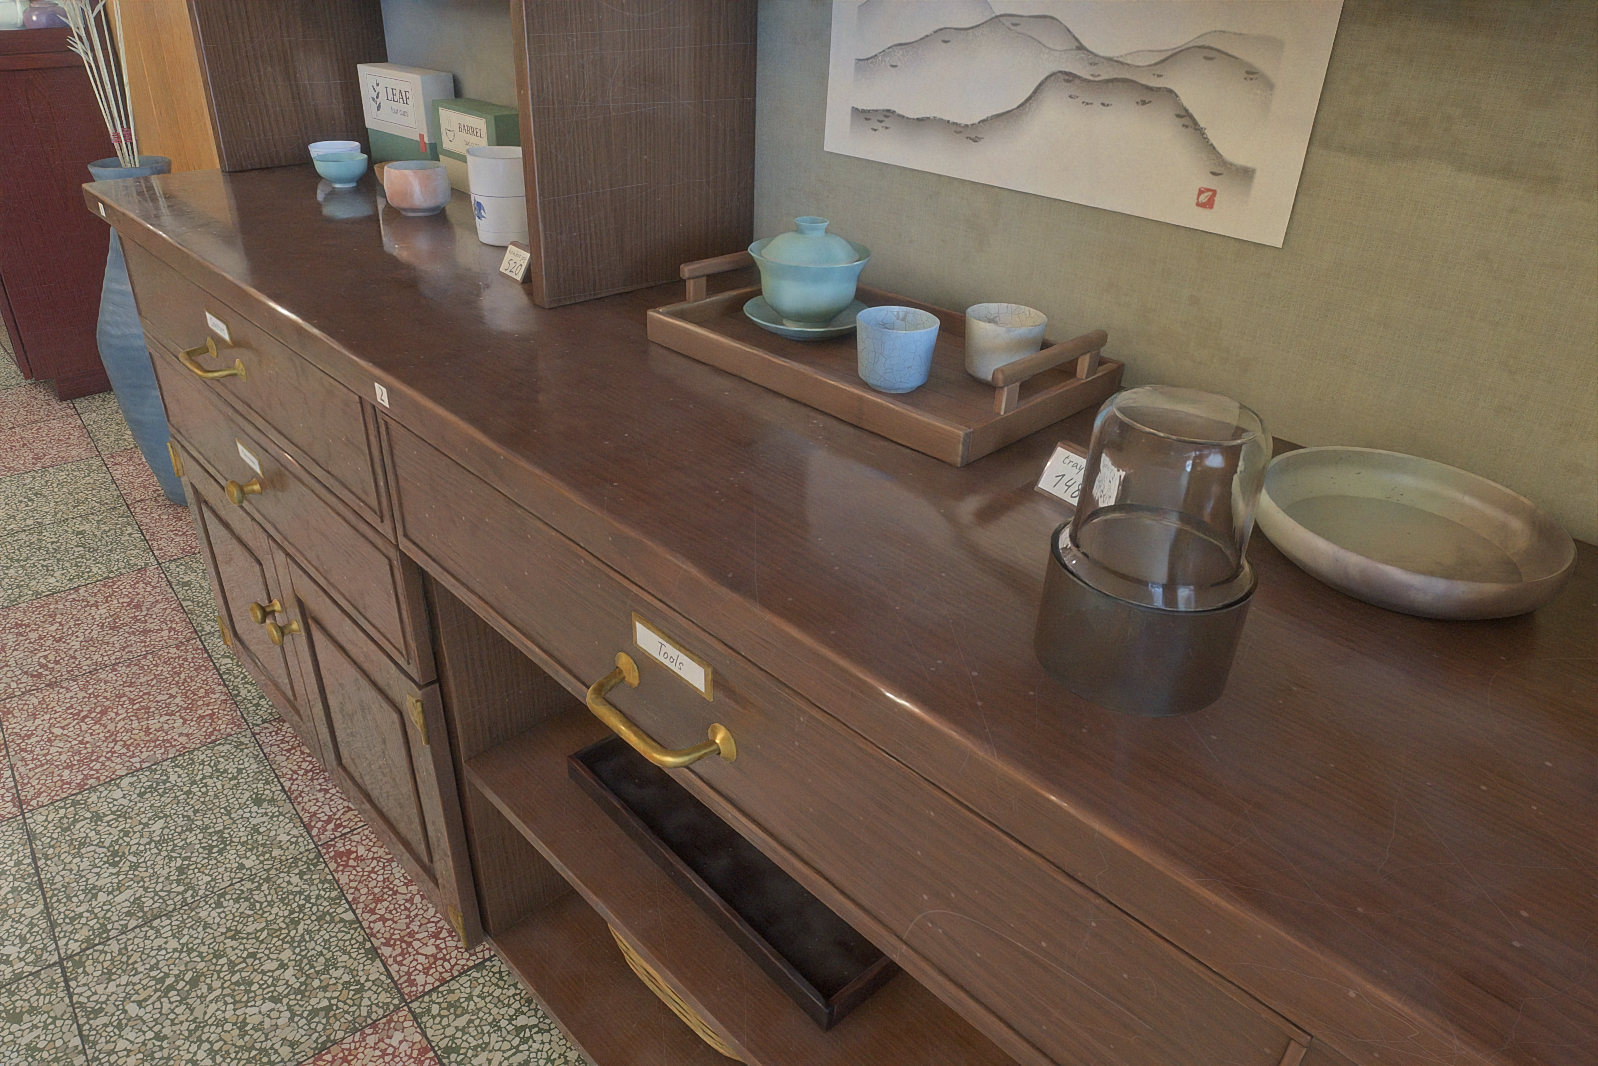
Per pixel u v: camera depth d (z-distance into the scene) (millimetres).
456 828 1040
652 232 892
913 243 843
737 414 671
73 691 1588
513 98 1197
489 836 1058
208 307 1057
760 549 521
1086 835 369
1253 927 329
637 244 886
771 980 794
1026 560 522
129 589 1844
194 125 2103
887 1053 744
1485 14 520
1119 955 408
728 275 958
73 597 1813
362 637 1022
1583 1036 292
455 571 787
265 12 1262
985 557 523
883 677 432
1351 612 491
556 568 658
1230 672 445
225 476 1238
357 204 1163
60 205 2400
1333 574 487
